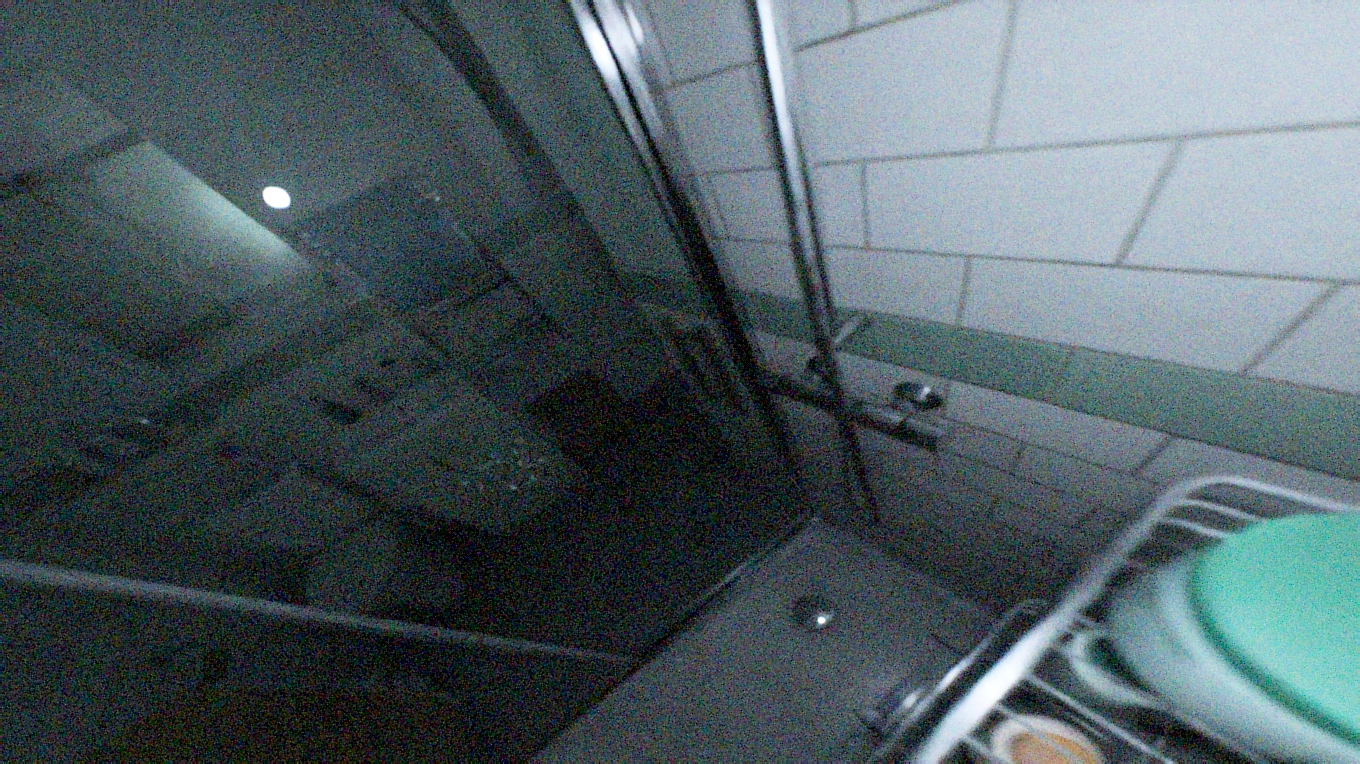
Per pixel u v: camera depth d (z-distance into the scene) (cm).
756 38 34.6
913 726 103.8
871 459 86.5
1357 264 24.0
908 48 28.9
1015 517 69.3
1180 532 49.0
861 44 30.4
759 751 110.0
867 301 50.8
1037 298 37.3
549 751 125.2
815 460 108.5
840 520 140.9
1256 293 27.8
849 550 138.7
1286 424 32.9
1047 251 33.7
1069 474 52.9
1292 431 33.0
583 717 127.5
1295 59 20.1
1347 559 12.3
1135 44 22.7
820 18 30.7
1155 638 15.2
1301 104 20.9
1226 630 12.2
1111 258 31.3
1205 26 20.9
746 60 36.6
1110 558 16.4
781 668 121.6
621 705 128.4
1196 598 13.2
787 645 125.2
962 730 14.5
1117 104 24.9
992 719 35.1
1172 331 32.7
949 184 34.3
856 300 51.9
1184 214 26.9
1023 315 39.5
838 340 51.4
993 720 34.3
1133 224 28.9
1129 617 16.9
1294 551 12.8
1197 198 25.9
